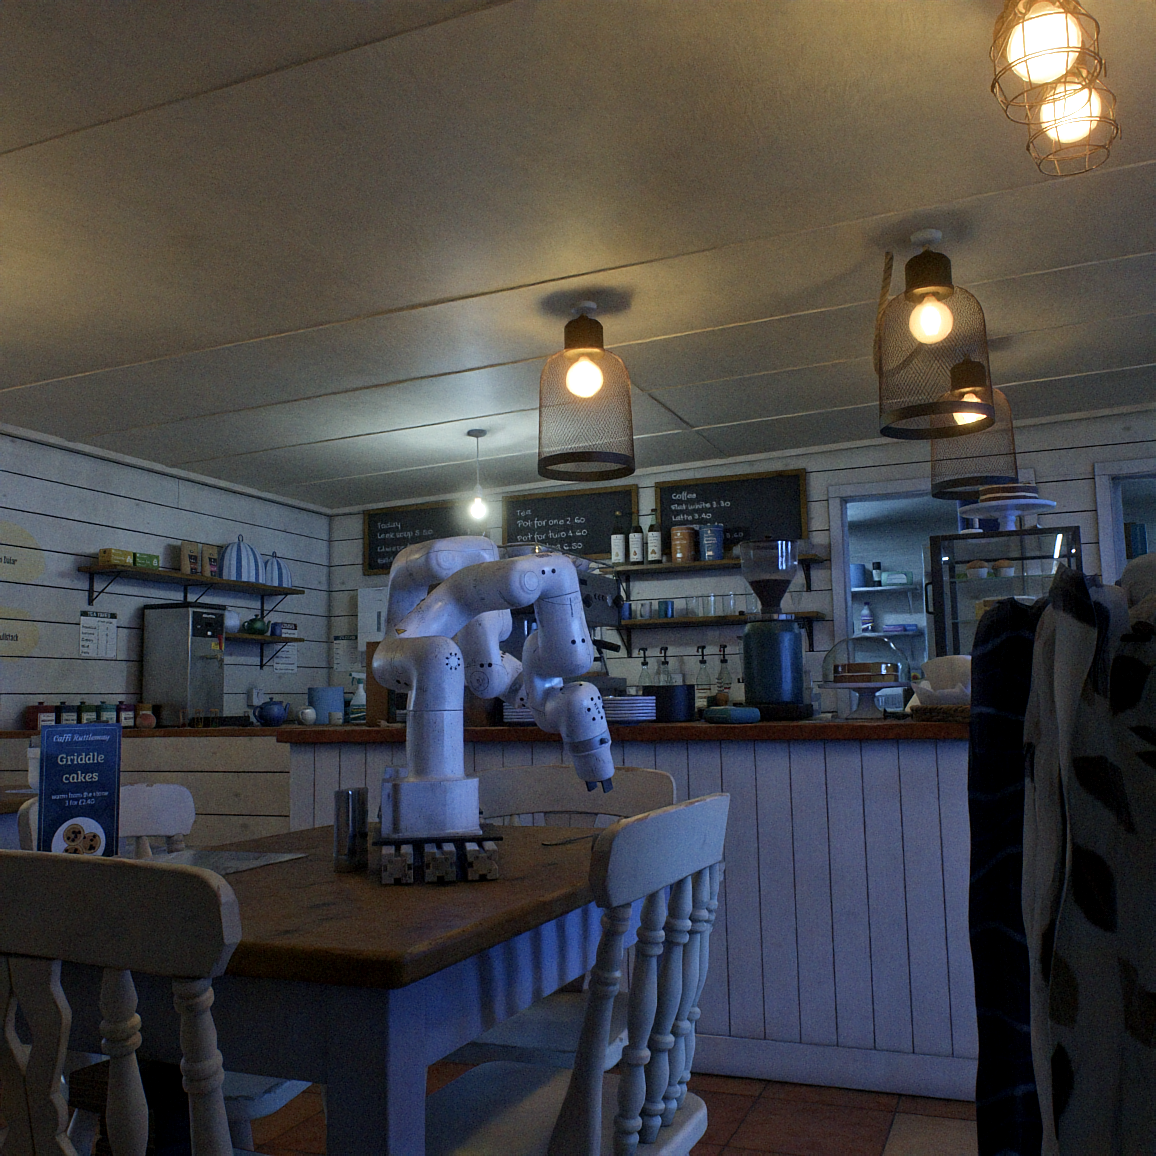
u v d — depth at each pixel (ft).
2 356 12.432
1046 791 2.235
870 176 9.144
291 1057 3.701
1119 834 2.025
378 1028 3.559
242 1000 3.797
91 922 3.206
